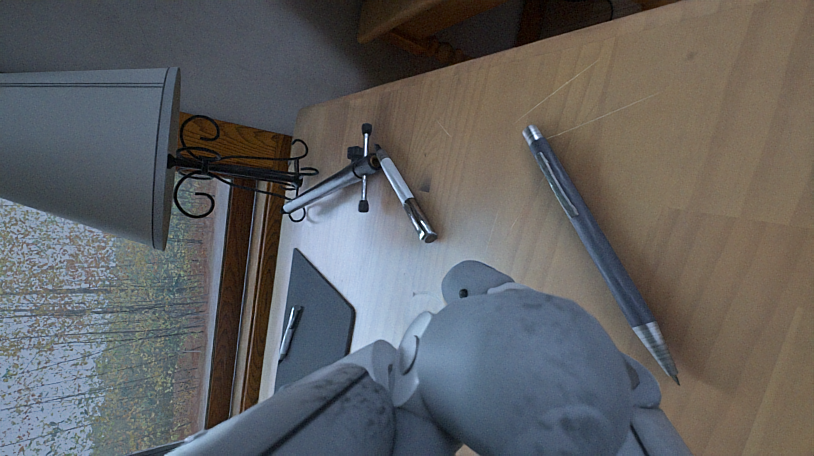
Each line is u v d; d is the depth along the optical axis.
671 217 0.138
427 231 0.260
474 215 0.232
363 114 0.398
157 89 0.368
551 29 1.027
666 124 0.142
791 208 0.111
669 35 0.143
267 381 0.699
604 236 0.155
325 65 0.732
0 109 0.320
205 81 0.620
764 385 0.113
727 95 0.126
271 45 0.666
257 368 0.780
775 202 0.114
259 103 0.677
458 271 0.115
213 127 0.627
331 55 0.734
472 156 0.238
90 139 0.337
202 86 0.619
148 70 0.394
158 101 0.361
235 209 0.815
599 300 0.159
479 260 0.225
